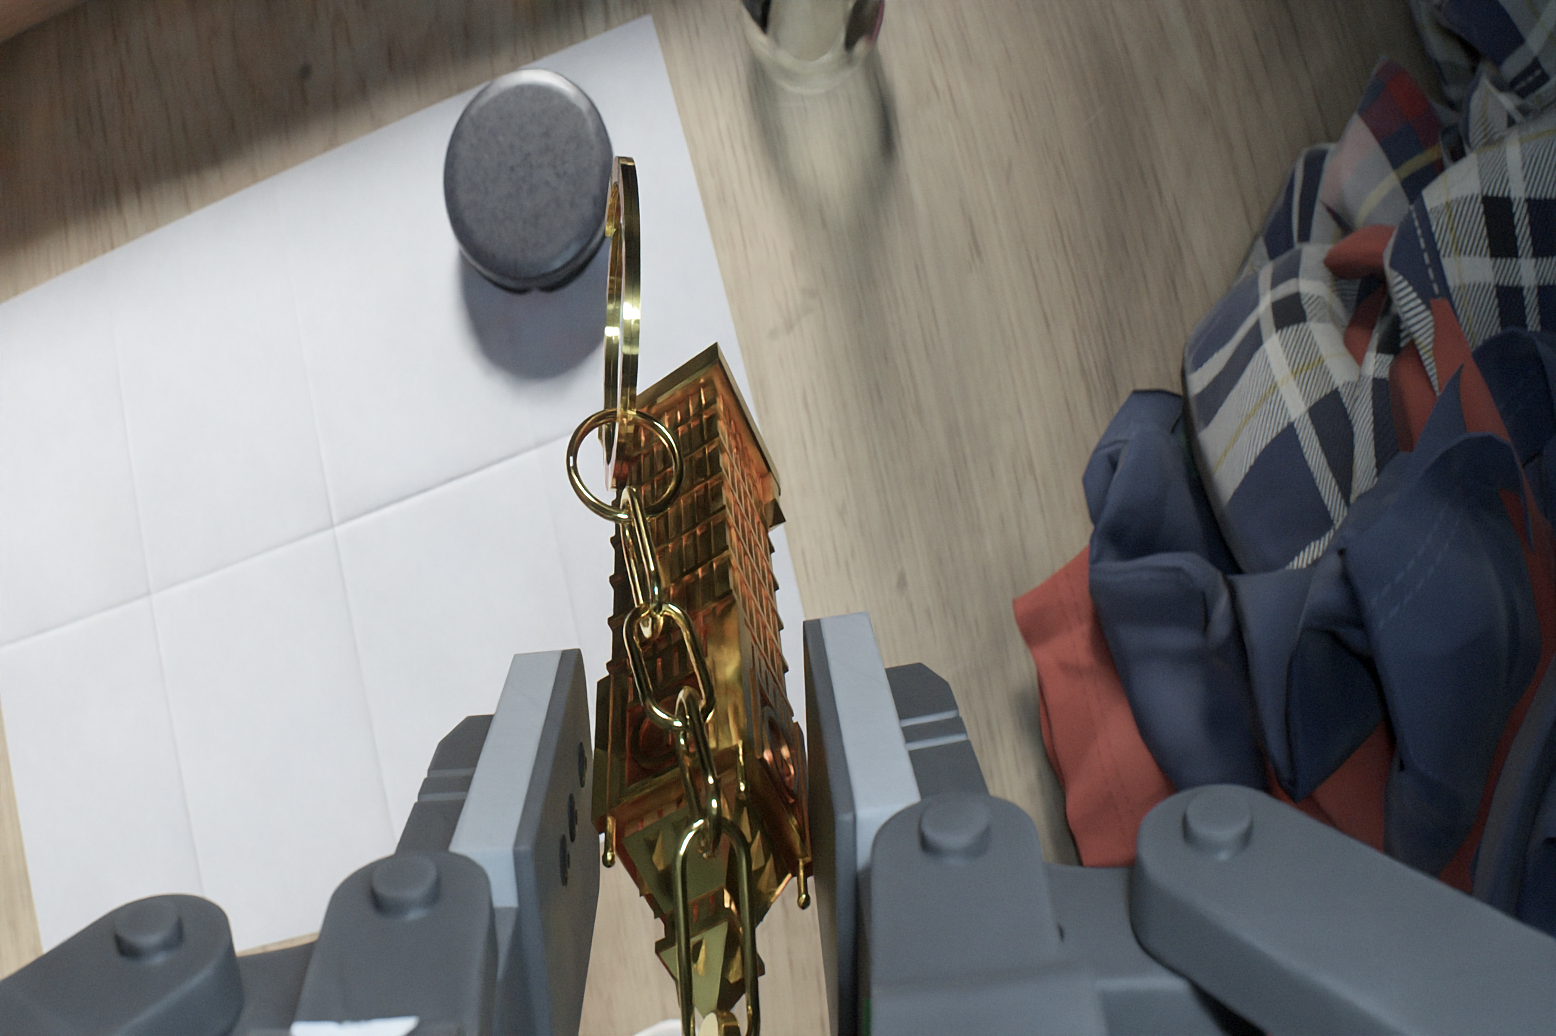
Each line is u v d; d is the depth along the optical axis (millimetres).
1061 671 341
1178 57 400
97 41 481
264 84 462
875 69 420
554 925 94
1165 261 386
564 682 113
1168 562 310
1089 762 326
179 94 468
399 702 403
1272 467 294
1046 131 404
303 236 445
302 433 429
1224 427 312
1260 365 305
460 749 114
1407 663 218
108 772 415
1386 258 266
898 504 387
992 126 408
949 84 414
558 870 98
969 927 66
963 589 377
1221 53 397
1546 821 188
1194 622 305
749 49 430
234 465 431
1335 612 234
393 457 421
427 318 430
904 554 384
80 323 454
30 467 446
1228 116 392
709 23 435
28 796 418
